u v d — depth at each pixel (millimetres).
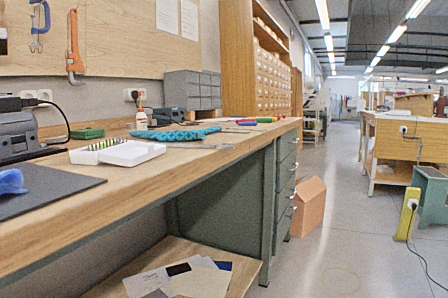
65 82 870
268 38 2443
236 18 1878
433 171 1570
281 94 2793
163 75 1371
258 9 2095
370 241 1513
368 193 2315
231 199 1246
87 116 989
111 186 270
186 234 1465
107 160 367
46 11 675
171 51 1409
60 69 811
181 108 1237
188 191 1377
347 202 2221
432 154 1866
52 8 724
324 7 3143
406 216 1407
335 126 9866
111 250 1150
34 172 324
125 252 1239
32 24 644
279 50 3028
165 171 341
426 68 9792
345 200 2273
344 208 2096
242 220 1241
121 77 1137
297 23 5549
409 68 10843
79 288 963
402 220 1426
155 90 1372
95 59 951
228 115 2122
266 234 1137
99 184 273
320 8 3201
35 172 324
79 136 756
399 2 9003
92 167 365
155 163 379
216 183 1270
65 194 231
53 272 849
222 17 1935
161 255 1248
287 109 3140
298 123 1333
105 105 1072
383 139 2100
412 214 1333
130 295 931
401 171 2399
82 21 856
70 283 922
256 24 1975
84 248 1001
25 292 724
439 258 1159
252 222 1214
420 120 1868
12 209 186
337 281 1178
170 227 1456
